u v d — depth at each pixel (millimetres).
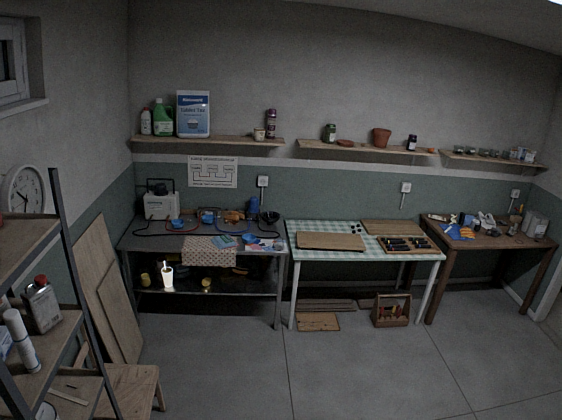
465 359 2645
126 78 2518
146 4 2351
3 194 1137
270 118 2712
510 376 2437
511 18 1732
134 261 2957
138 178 2913
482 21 2054
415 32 2588
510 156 3069
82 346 1723
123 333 2266
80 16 1641
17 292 1247
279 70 2649
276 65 2632
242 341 2764
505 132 3002
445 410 2185
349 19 2521
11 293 1167
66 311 1159
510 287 3516
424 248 2832
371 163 3031
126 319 2355
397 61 2680
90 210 2023
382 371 2542
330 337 2872
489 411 2142
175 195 2835
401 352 2732
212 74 2619
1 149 1131
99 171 2142
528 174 3211
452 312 3225
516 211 3197
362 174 3067
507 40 2628
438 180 3153
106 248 2203
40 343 998
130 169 2785
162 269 2674
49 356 958
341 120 2853
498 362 2592
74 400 1191
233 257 2540
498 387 2344
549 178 3007
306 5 2458
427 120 2905
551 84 2826
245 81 2664
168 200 2799
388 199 3191
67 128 1669
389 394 2337
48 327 1052
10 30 1154
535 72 2771
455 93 2819
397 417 2150
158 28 2435
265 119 2801
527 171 3196
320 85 2722
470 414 2135
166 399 2176
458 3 1690
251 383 2383
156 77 2587
